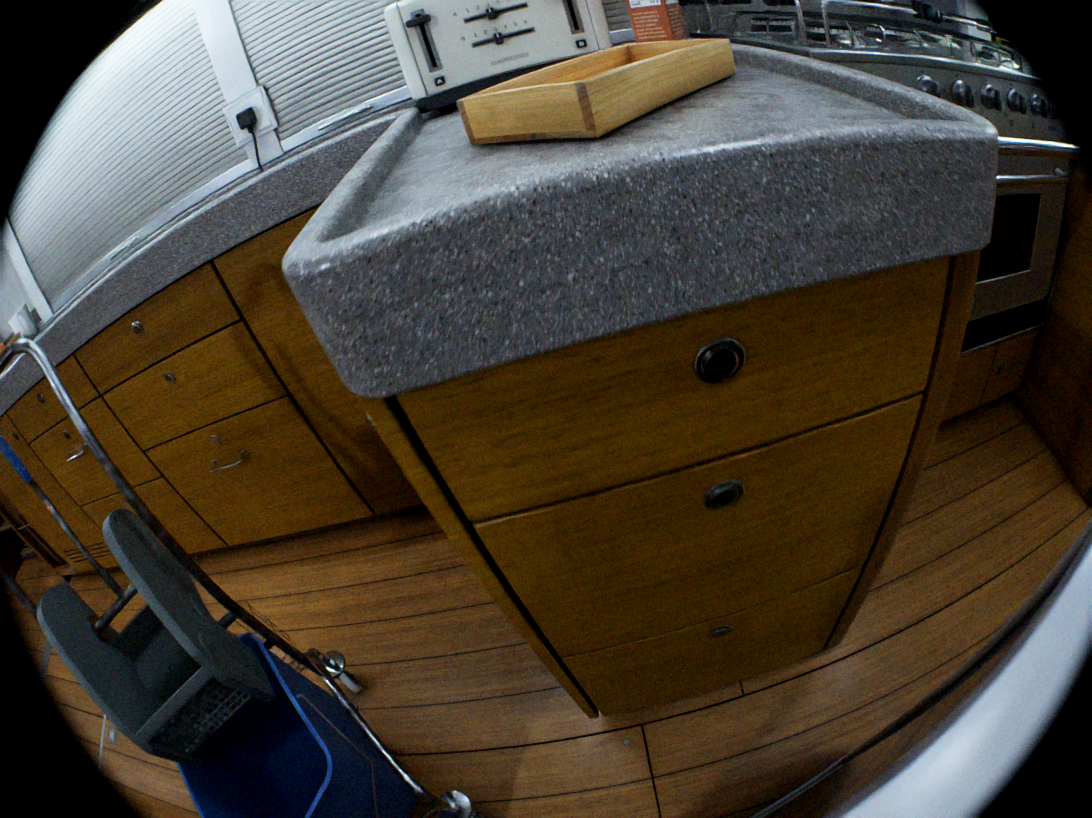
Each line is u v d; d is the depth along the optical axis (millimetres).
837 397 382
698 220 262
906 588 895
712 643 666
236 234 784
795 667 866
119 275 764
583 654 625
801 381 366
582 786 800
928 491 1036
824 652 867
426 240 252
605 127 378
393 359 295
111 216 833
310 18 695
